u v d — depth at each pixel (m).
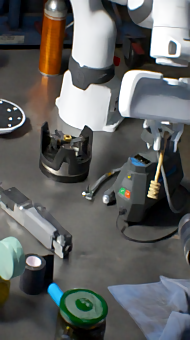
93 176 2.208
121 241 2.009
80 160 2.258
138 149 2.351
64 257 1.928
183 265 1.976
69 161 2.137
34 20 4.932
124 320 1.796
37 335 1.718
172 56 1.707
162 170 2.053
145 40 5.348
